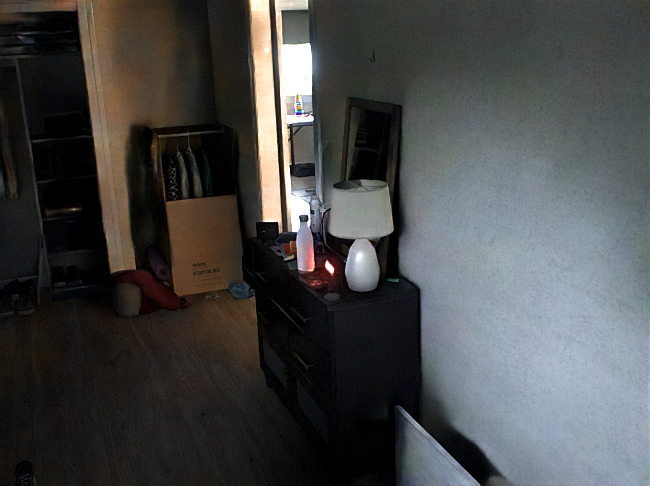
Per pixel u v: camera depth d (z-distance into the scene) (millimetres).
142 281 4865
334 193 2782
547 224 2124
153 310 5034
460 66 2435
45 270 5616
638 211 1790
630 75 1753
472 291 2563
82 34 4611
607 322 1947
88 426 3596
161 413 3691
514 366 2385
